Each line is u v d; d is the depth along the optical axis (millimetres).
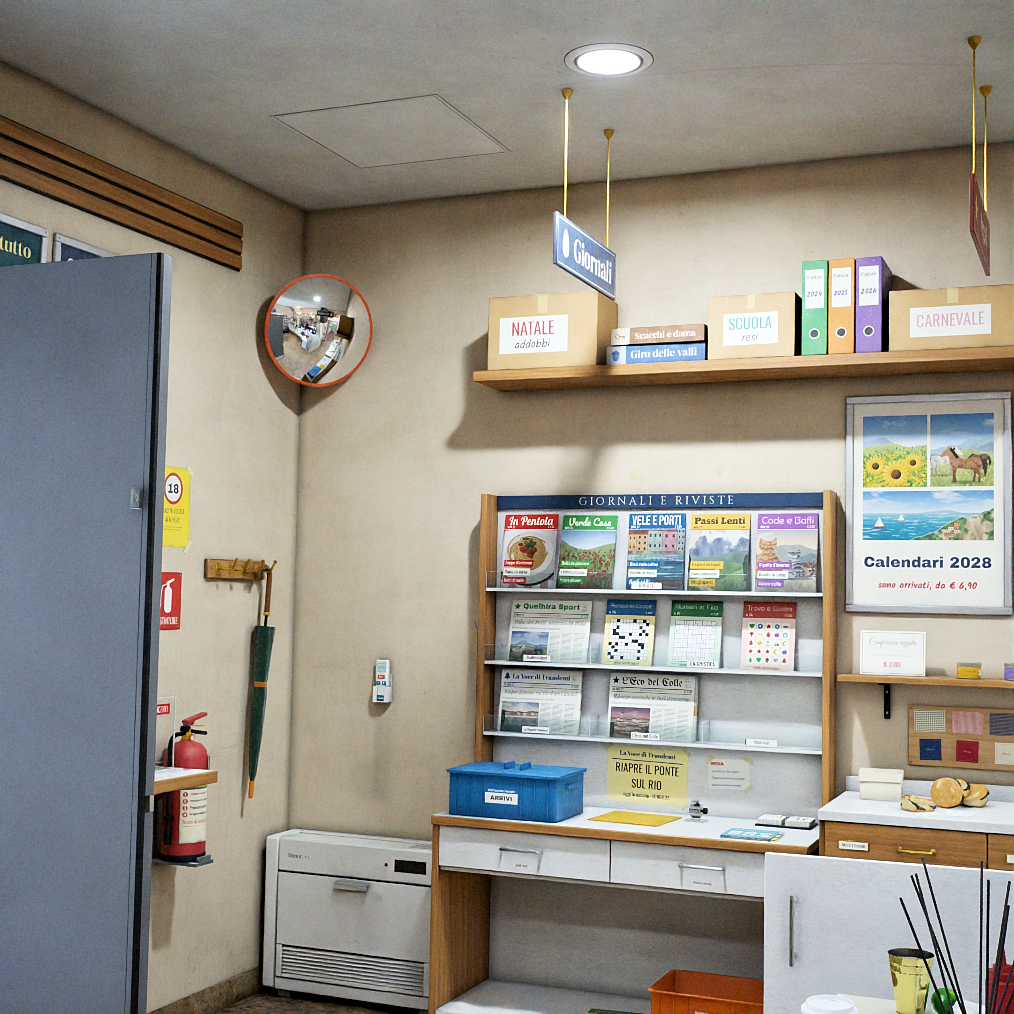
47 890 3393
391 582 5584
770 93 4389
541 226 5436
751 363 4821
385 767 5542
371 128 4783
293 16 3874
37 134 4356
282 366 5506
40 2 3813
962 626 4753
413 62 4190
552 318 5121
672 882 4584
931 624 4792
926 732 4766
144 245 4866
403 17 3866
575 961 5172
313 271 5812
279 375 5656
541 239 5432
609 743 5175
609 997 5072
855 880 3274
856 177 4986
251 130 4834
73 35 4036
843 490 4933
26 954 3405
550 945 5213
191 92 4478
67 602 3426
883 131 4720
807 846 4427
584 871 4700
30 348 3519
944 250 4855
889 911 3245
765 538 4985
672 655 5059
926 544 4808
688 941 5018
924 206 4890
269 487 5584
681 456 5164
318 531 5725
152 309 3385
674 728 5031
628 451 5243
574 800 4948
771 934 3330
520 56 4128
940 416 4817
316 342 5496
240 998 5362
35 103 4373
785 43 3995
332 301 5504
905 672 4712
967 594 4747
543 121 4686
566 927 5194
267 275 5579
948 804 4465
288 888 5428
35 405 3502
